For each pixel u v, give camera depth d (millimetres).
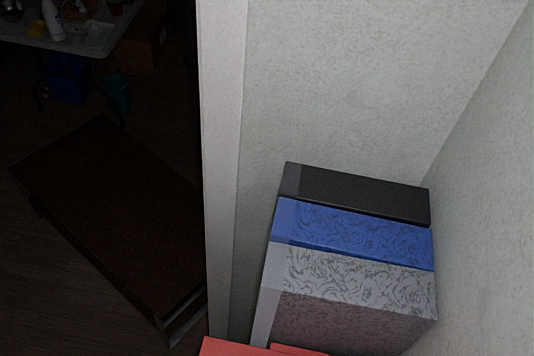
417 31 581
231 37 623
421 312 585
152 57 3462
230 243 1076
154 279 1998
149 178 2347
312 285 595
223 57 652
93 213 2183
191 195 2303
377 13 572
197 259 2078
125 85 3065
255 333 729
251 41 639
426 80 636
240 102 715
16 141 2992
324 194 693
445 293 599
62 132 3078
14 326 2244
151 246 2099
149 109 3294
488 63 598
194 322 2308
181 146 3095
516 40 538
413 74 633
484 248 514
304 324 665
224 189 908
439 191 699
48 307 2319
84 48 2503
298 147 792
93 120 2571
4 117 3117
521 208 452
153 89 3434
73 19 2653
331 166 815
